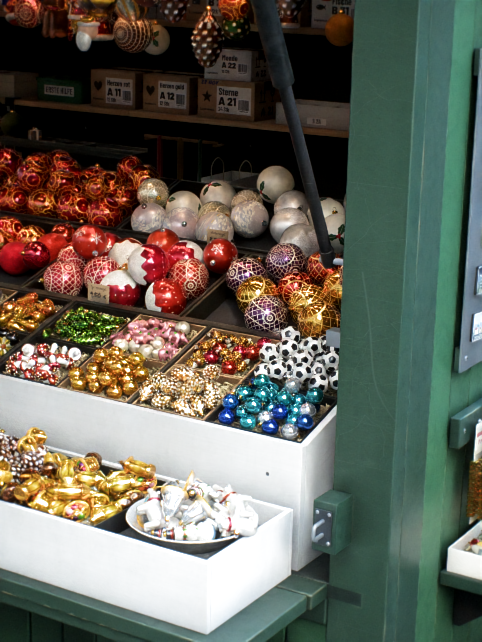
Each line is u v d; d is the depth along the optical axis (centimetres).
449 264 210.5
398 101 191.5
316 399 219.9
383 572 208.5
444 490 223.8
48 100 515.4
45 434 232.2
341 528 206.8
